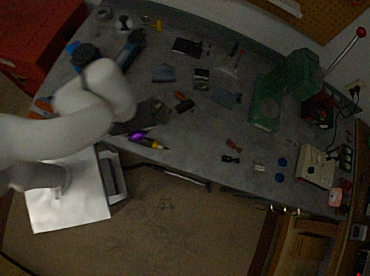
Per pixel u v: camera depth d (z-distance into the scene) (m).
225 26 0.831
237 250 1.533
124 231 1.426
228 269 1.481
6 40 0.668
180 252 1.458
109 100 0.362
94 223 1.398
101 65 0.329
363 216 0.822
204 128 0.766
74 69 0.731
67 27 0.784
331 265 0.810
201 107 0.784
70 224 0.665
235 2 0.685
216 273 1.458
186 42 0.807
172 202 1.544
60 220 0.660
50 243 1.283
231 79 0.841
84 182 0.713
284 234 1.406
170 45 0.830
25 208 1.303
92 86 0.324
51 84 0.699
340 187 0.809
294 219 1.404
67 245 1.310
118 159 1.415
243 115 0.809
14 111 1.459
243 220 1.603
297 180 0.787
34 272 1.179
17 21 0.700
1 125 0.202
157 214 1.502
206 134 0.761
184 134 0.747
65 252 1.292
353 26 0.523
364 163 0.902
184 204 1.556
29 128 0.219
